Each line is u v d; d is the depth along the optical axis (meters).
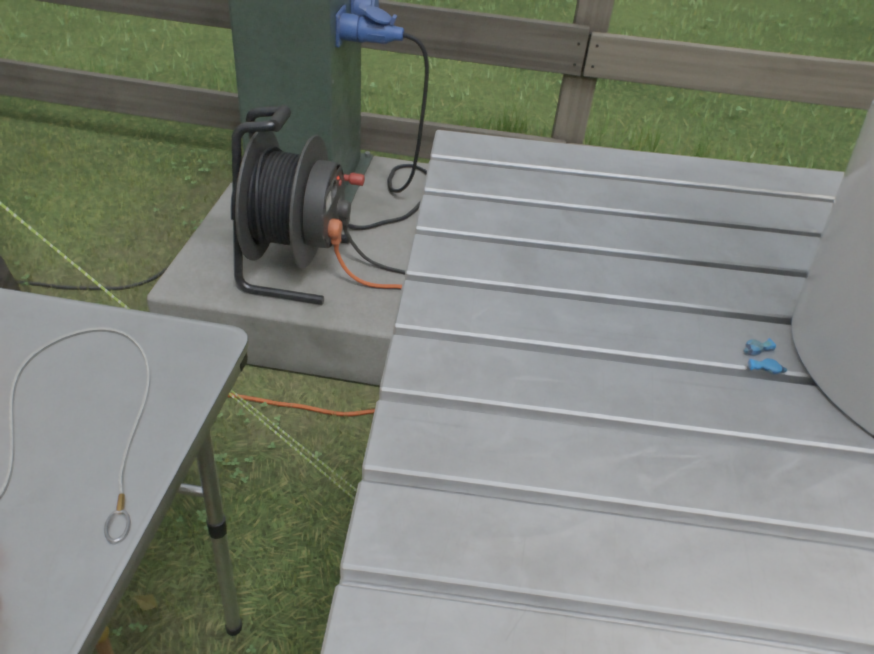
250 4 1.640
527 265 0.558
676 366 0.493
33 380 0.808
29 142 2.421
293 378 1.705
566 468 0.414
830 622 0.356
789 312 0.535
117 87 2.337
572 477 0.410
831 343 0.459
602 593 0.359
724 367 0.489
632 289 0.544
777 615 0.357
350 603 0.346
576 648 0.338
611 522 0.390
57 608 0.621
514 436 0.429
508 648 0.335
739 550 0.382
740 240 0.602
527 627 0.343
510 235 0.587
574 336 0.500
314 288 1.701
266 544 1.381
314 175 1.566
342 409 1.643
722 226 0.626
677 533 0.387
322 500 1.460
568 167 0.676
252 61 1.718
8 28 3.056
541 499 0.406
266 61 1.713
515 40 2.051
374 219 1.934
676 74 2.039
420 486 0.411
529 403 0.450
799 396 0.470
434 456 0.414
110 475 0.722
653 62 2.029
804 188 0.673
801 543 0.388
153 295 1.645
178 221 2.147
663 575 0.368
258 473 1.499
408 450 0.416
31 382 0.806
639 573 0.368
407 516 0.384
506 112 2.626
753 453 0.432
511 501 0.395
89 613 0.619
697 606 0.357
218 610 1.281
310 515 1.433
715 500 0.405
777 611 0.358
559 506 0.409
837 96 2.010
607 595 0.358
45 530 0.674
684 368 0.493
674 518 0.404
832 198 0.665
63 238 2.048
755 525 0.401
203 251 1.778
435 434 0.426
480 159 0.677
